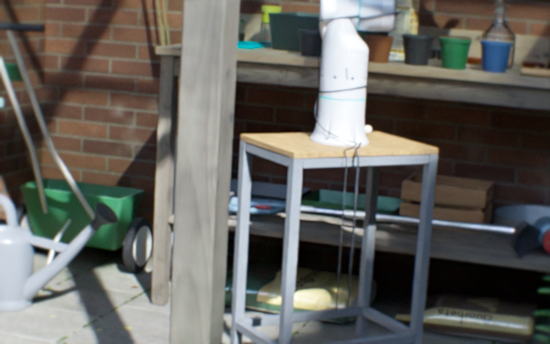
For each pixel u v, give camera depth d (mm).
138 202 4220
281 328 3005
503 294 3980
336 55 3055
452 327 3618
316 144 3070
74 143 4424
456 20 3894
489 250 3536
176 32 4224
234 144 4216
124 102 4331
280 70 3557
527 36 3802
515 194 3917
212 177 2273
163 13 4127
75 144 4424
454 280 4026
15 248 3580
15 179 4299
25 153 4351
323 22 3058
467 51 3418
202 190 2284
